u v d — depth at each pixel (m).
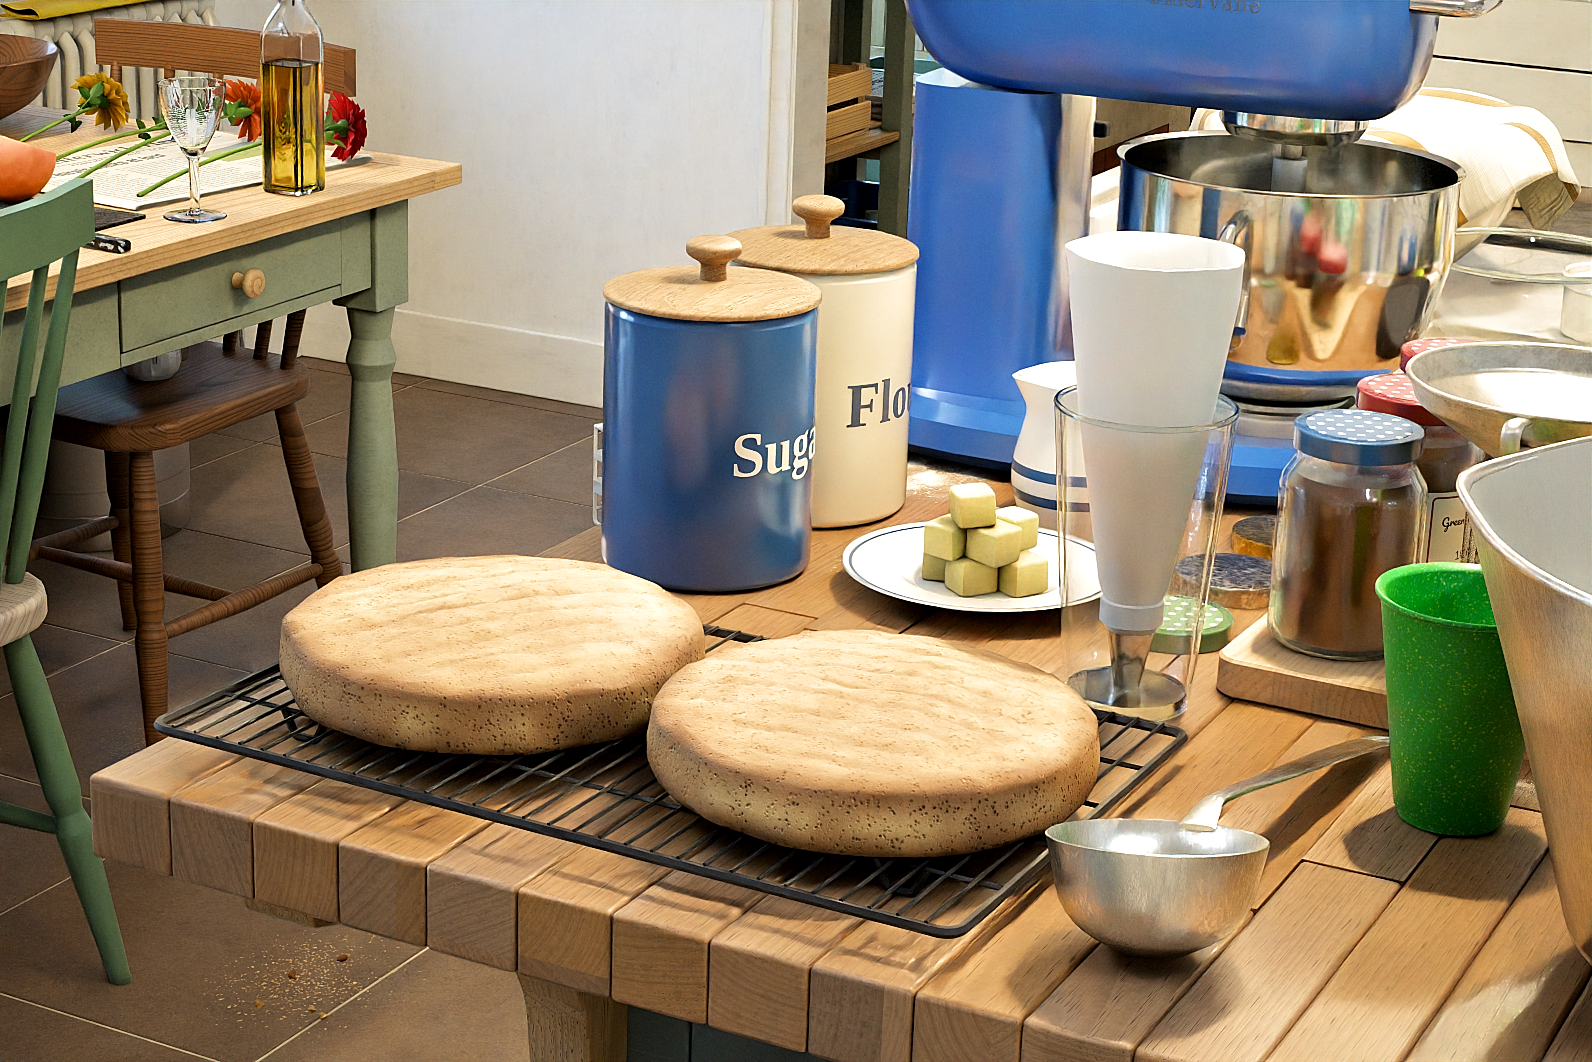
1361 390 1.494
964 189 1.796
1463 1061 1.083
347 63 3.683
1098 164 7.448
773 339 1.521
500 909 1.206
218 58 3.829
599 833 1.258
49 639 4.083
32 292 2.781
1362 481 1.423
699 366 1.515
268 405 3.688
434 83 5.323
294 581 3.815
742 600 1.549
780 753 1.215
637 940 1.177
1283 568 1.441
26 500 2.916
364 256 3.507
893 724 1.236
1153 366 1.336
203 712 1.326
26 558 2.943
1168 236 1.393
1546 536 1.182
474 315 5.414
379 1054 2.971
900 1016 1.128
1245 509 1.736
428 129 5.355
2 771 3.631
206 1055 2.956
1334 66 1.681
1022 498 1.660
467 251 5.384
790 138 5.003
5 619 2.861
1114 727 1.393
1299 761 1.294
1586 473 1.199
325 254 3.432
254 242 3.307
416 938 1.231
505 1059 2.970
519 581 1.394
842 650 1.325
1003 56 1.759
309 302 3.424
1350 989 1.137
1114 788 1.322
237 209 3.267
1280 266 1.682
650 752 1.265
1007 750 1.227
